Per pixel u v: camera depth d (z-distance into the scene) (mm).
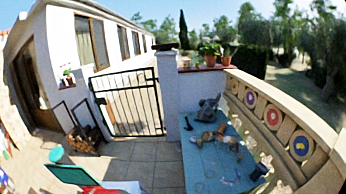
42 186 475
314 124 185
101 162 1141
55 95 1219
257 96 634
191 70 1080
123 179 953
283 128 378
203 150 719
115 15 2691
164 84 1143
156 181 945
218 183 471
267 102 531
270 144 448
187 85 1161
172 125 1355
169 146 1400
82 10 1490
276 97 435
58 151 245
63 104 1280
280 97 426
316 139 144
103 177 941
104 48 2691
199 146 759
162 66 1070
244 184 412
